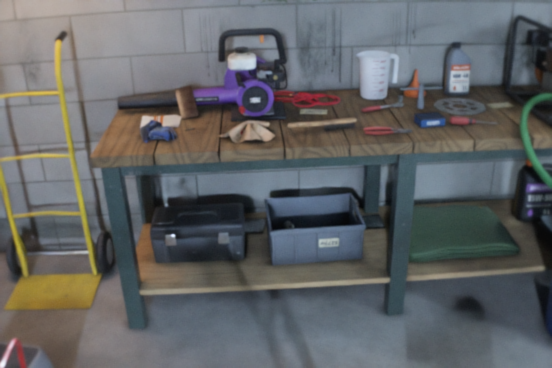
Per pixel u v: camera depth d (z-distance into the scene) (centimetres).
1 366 76.9
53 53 256.1
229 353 227.5
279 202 268.3
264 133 216.8
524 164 292.2
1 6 245.5
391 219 231.1
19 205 287.5
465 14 258.1
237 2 251.4
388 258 239.1
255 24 255.9
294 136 217.6
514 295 254.0
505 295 254.4
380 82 252.0
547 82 244.5
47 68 258.9
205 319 247.1
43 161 278.1
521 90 265.0
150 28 254.1
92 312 252.2
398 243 230.3
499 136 212.8
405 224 226.7
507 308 245.9
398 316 244.9
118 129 230.5
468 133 217.0
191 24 254.4
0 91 262.0
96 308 254.8
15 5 245.8
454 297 255.1
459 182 294.6
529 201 269.1
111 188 213.8
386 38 261.4
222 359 224.4
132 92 266.1
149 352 228.5
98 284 270.7
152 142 216.4
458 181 294.3
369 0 253.7
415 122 226.8
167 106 246.5
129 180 284.8
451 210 273.9
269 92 230.1
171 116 241.3
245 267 247.8
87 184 284.5
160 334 238.5
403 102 251.2
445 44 263.7
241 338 235.5
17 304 256.4
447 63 254.0
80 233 296.1
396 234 228.5
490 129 219.6
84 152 277.3
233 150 207.3
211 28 255.6
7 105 265.1
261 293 263.0
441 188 295.5
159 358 225.3
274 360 223.3
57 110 267.6
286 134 219.7
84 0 247.1
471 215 269.2
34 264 287.8
